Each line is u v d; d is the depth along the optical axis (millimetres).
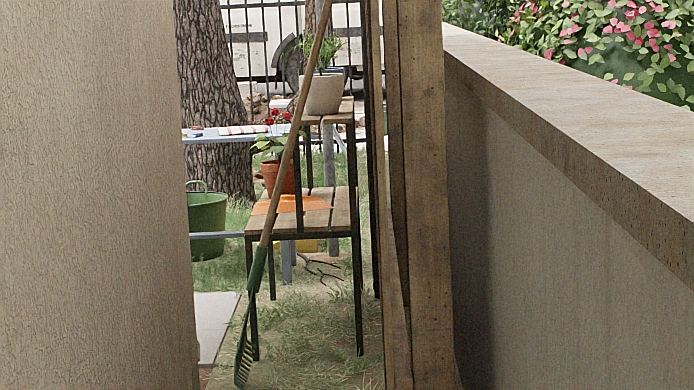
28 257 1862
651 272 1056
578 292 1443
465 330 3346
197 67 6551
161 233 3041
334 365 3807
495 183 2350
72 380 2093
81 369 2160
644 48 4165
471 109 2815
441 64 2425
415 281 2498
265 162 4457
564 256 1537
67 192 2120
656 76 4177
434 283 2499
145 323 2775
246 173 6771
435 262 2491
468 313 3206
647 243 999
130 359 2589
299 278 5046
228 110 6597
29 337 1847
